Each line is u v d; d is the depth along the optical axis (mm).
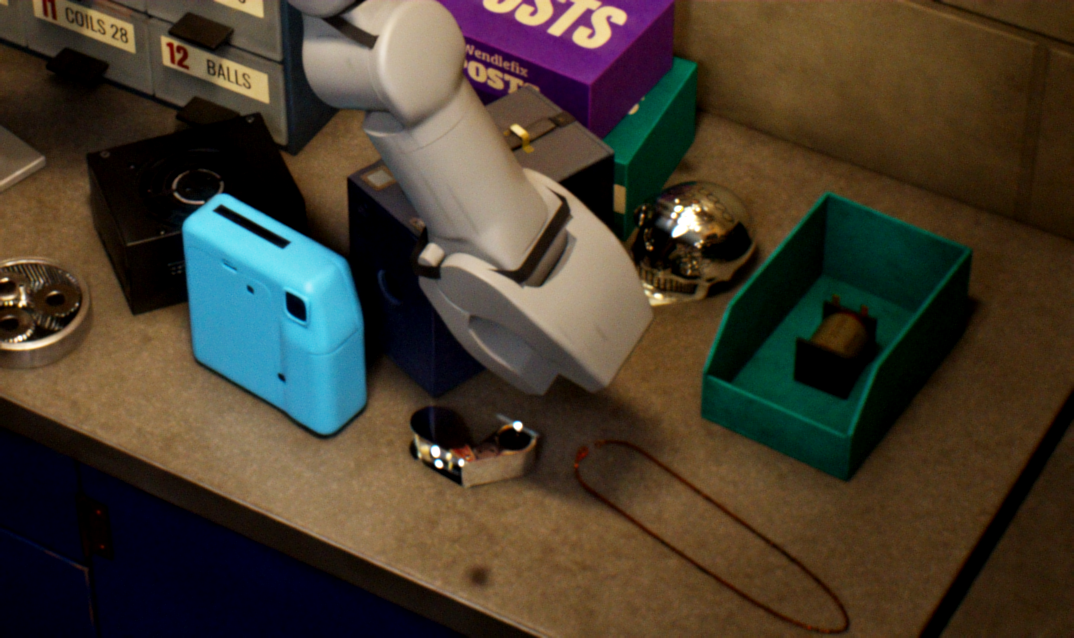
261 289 1981
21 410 2065
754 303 2025
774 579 1910
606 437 2011
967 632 1871
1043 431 1998
